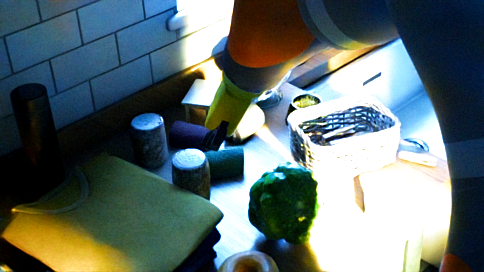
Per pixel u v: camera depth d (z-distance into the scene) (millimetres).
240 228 1353
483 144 659
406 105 2134
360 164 1457
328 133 1501
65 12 1418
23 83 1410
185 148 1552
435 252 1621
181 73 1683
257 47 1024
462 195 685
